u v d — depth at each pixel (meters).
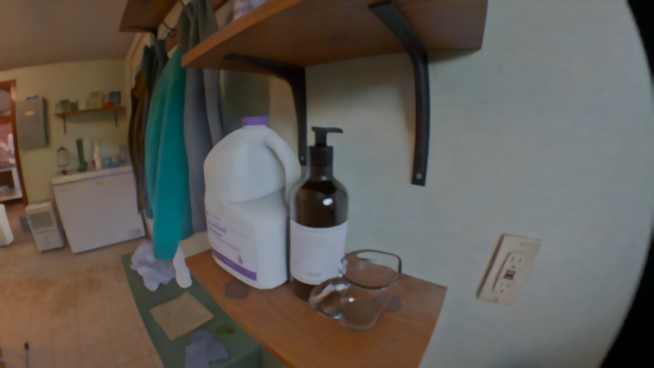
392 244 0.313
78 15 1.015
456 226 0.232
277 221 0.281
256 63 0.329
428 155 0.257
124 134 2.449
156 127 0.612
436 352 0.232
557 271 0.093
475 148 0.206
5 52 0.914
